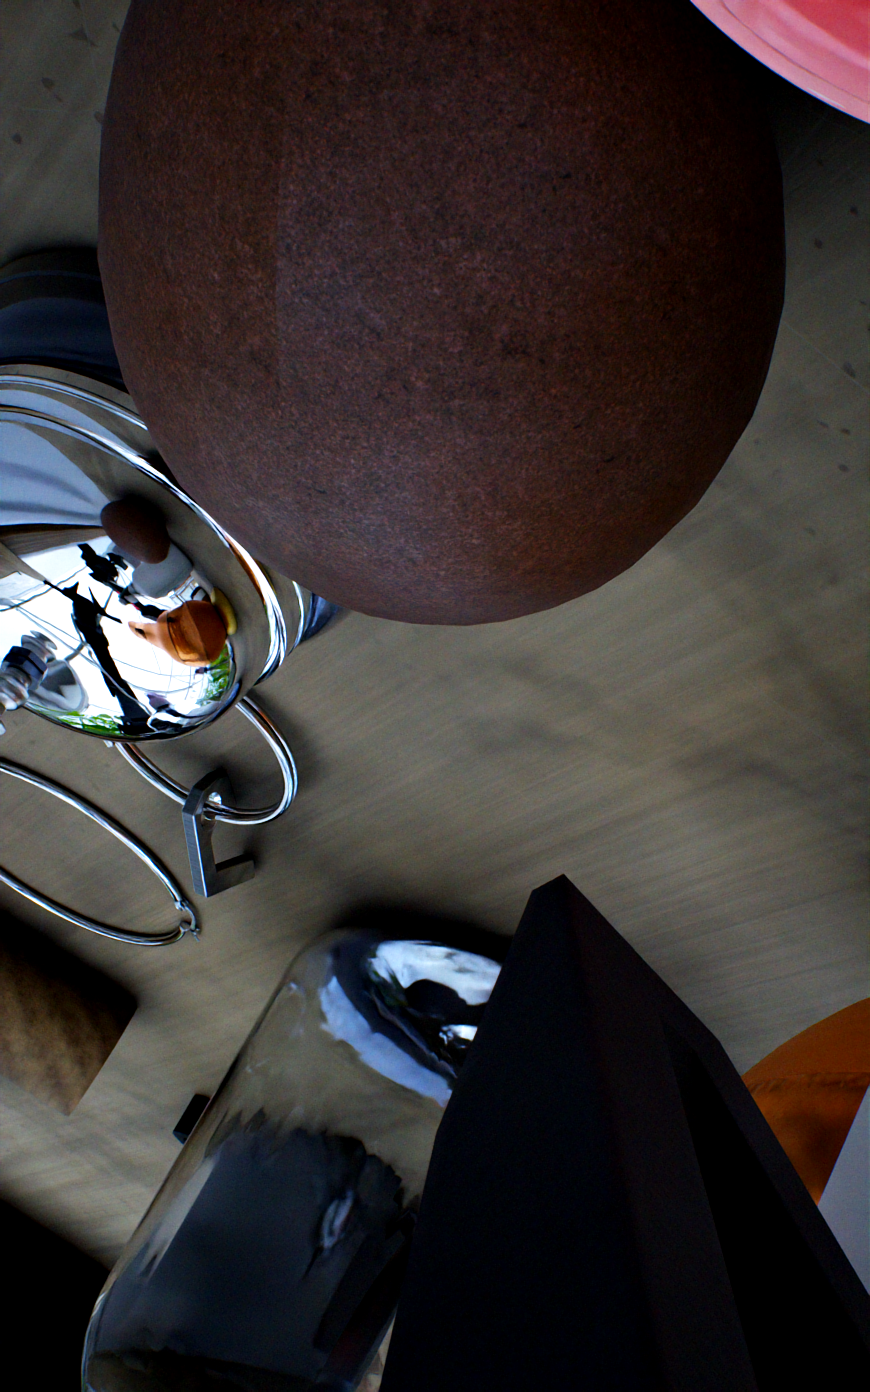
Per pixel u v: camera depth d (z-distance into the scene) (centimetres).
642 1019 7.7
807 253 21.6
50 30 24.2
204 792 36.8
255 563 26.7
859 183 20.5
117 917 45.7
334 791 36.1
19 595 26.3
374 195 16.1
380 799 35.5
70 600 26.1
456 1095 7.2
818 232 21.3
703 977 35.2
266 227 16.4
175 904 42.9
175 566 26.1
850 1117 22.2
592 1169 6.1
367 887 38.6
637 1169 6.2
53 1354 49.1
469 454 17.2
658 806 31.5
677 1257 5.9
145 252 17.4
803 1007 34.5
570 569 18.7
